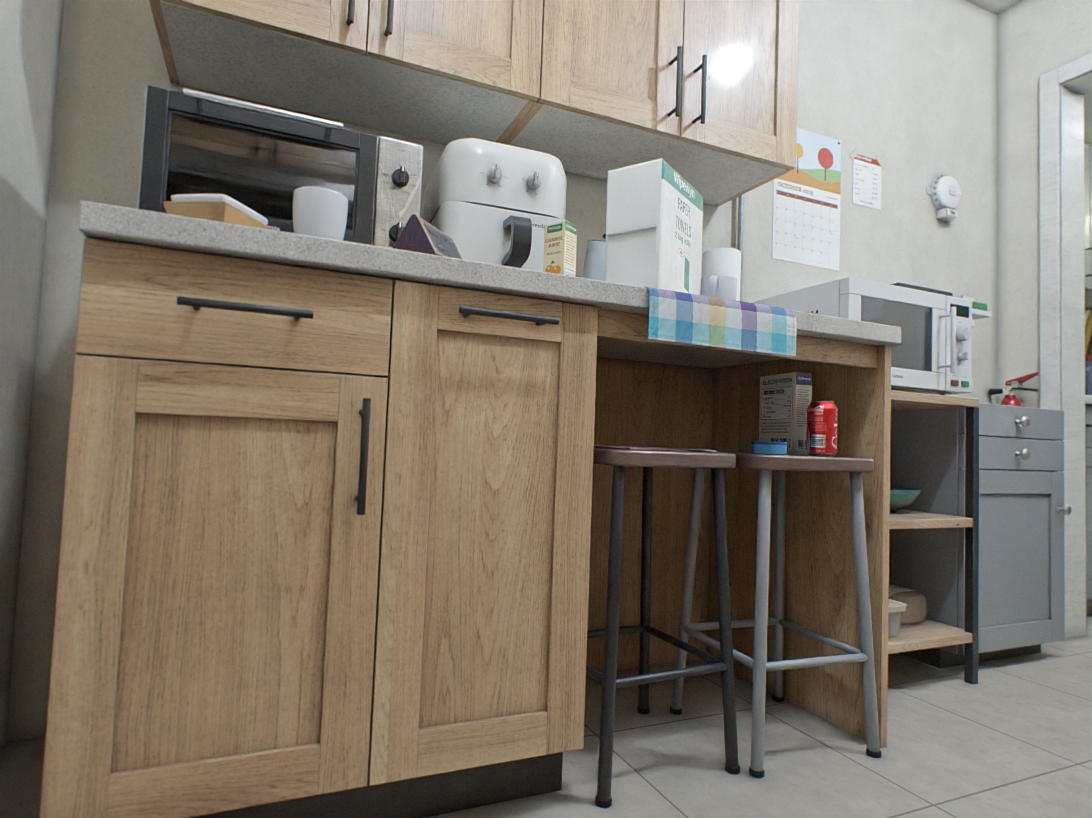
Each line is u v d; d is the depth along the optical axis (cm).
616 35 151.9
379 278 98.4
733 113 165.4
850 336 135.0
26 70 116.8
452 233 121.9
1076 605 233.2
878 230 230.7
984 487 192.0
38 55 122.1
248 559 90.6
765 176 178.4
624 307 114.6
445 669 101.4
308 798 99.5
